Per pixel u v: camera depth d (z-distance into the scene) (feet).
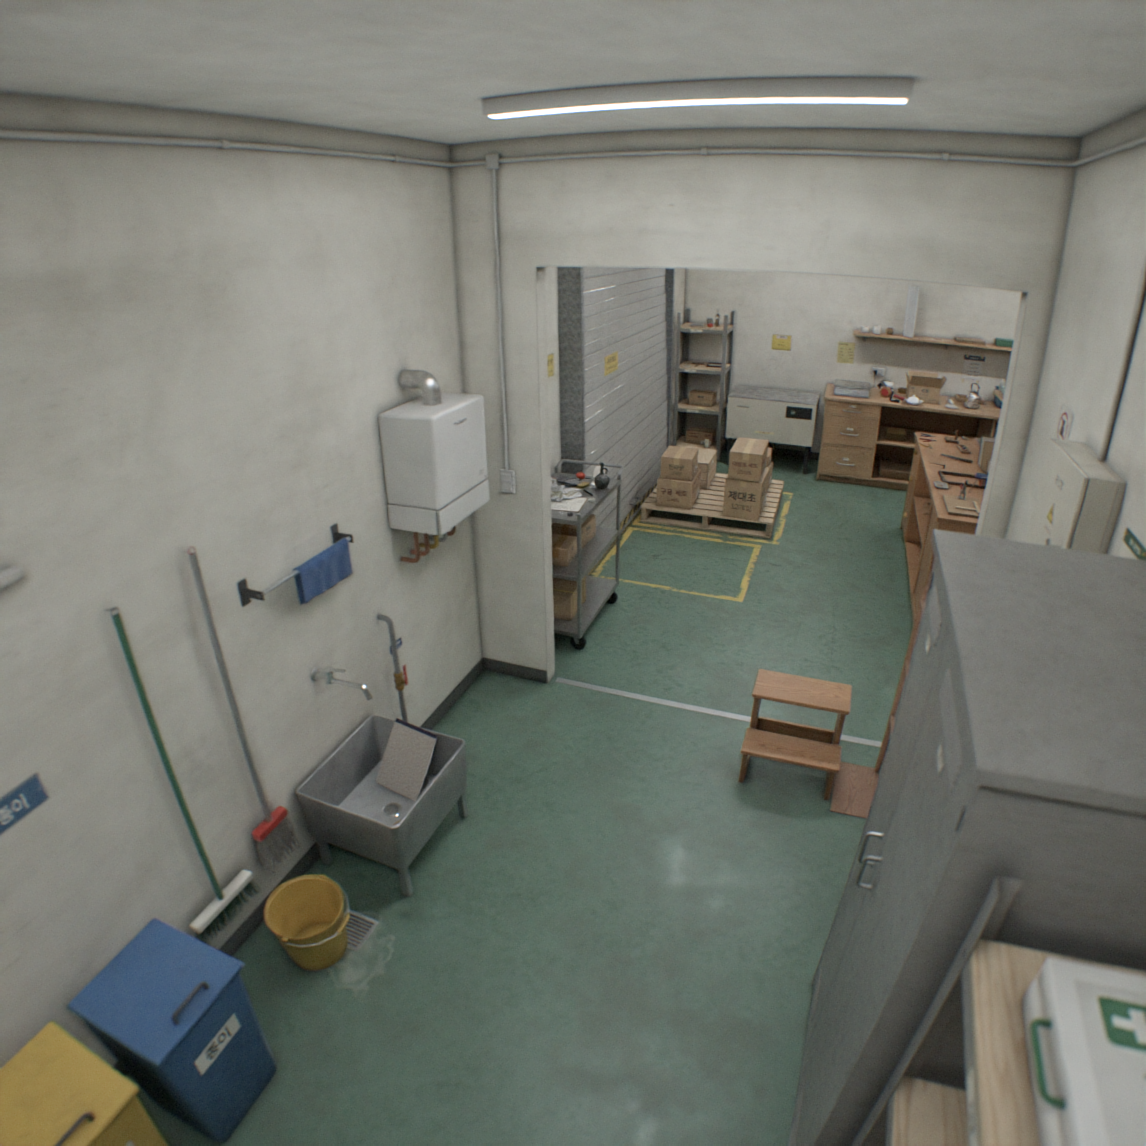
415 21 3.847
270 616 7.976
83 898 5.906
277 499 7.803
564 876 9.115
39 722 5.380
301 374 7.818
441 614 11.768
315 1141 5.990
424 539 10.374
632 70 5.301
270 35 3.852
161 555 6.412
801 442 23.150
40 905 5.479
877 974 4.033
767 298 23.410
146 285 5.722
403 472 9.487
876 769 10.532
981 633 3.713
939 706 4.050
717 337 24.648
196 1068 5.425
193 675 6.988
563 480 14.497
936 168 7.514
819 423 24.504
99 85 4.432
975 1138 2.282
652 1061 6.759
